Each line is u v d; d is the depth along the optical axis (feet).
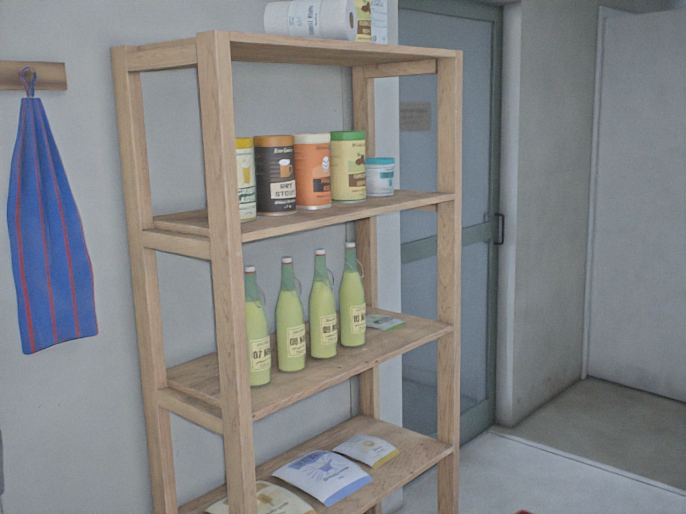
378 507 8.282
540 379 11.885
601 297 12.896
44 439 5.278
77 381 5.426
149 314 5.562
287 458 7.110
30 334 4.852
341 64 6.966
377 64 7.041
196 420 5.345
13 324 4.997
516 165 10.397
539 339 11.666
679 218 11.597
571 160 11.775
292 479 6.527
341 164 6.137
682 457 10.204
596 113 12.215
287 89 6.719
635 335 12.512
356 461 7.008
